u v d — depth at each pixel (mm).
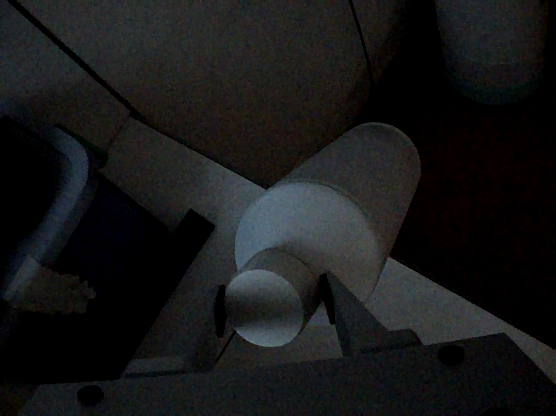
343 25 1494
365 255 263
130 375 148
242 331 234
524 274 1611
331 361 138
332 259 253
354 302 201
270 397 124
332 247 254
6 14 730
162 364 153
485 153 1758
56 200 660
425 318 760
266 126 1420
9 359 681
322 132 1675
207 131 1240
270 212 266
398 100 1909
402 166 378
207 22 1079
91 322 805
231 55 1185
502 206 1692
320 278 250
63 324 751
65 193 652
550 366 686
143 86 1025
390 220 302
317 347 795
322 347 792
